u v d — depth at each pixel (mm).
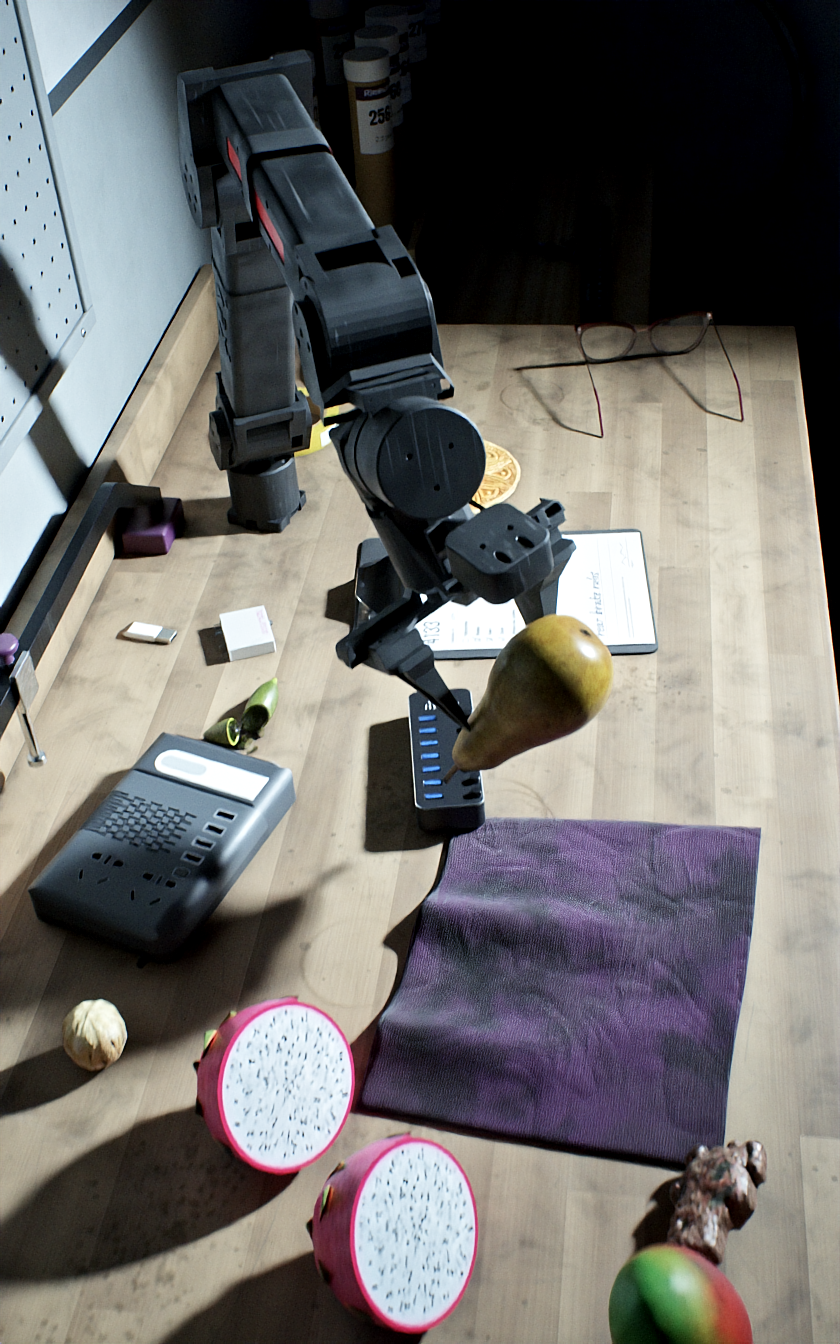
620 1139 843
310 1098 836
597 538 1281
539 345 1557
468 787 1031
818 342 2996
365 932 973
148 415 1391
